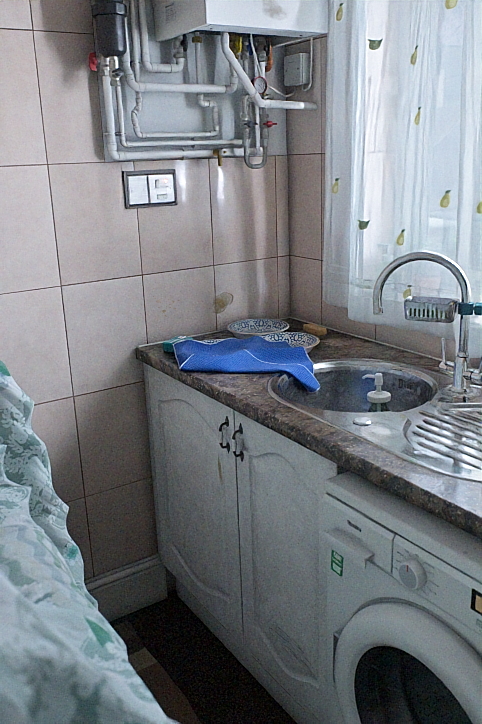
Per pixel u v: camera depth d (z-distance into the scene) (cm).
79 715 44.2
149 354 200.4
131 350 207.6
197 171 206.6
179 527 209.9
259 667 192.5
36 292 187.7
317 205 215.5
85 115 184.4
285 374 176.6
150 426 214.9
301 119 214.3
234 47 195.2
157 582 230.4
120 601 223.7
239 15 171.2
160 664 202.7
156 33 188.9
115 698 46.0
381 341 202.3
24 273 184.7
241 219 218.9
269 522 162.9
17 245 182.1
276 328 220.4
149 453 219.3
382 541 120.9
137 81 186.2
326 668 153.4
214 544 191.0
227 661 203.6
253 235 222.8
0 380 124.6
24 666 41.9
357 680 131.9
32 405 128.7
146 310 207.5
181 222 207.4
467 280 151.7
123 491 217.1
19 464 127.3
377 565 123.9
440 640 110.3
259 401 158.3
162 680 196.4
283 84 217.2
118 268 199.4
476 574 104.1
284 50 214.7
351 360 186.1
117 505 217.1
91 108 184.8
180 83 198.0
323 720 158.7
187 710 185.3
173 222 205.9
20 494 114.9
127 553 223.2
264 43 204.4
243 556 177.4
